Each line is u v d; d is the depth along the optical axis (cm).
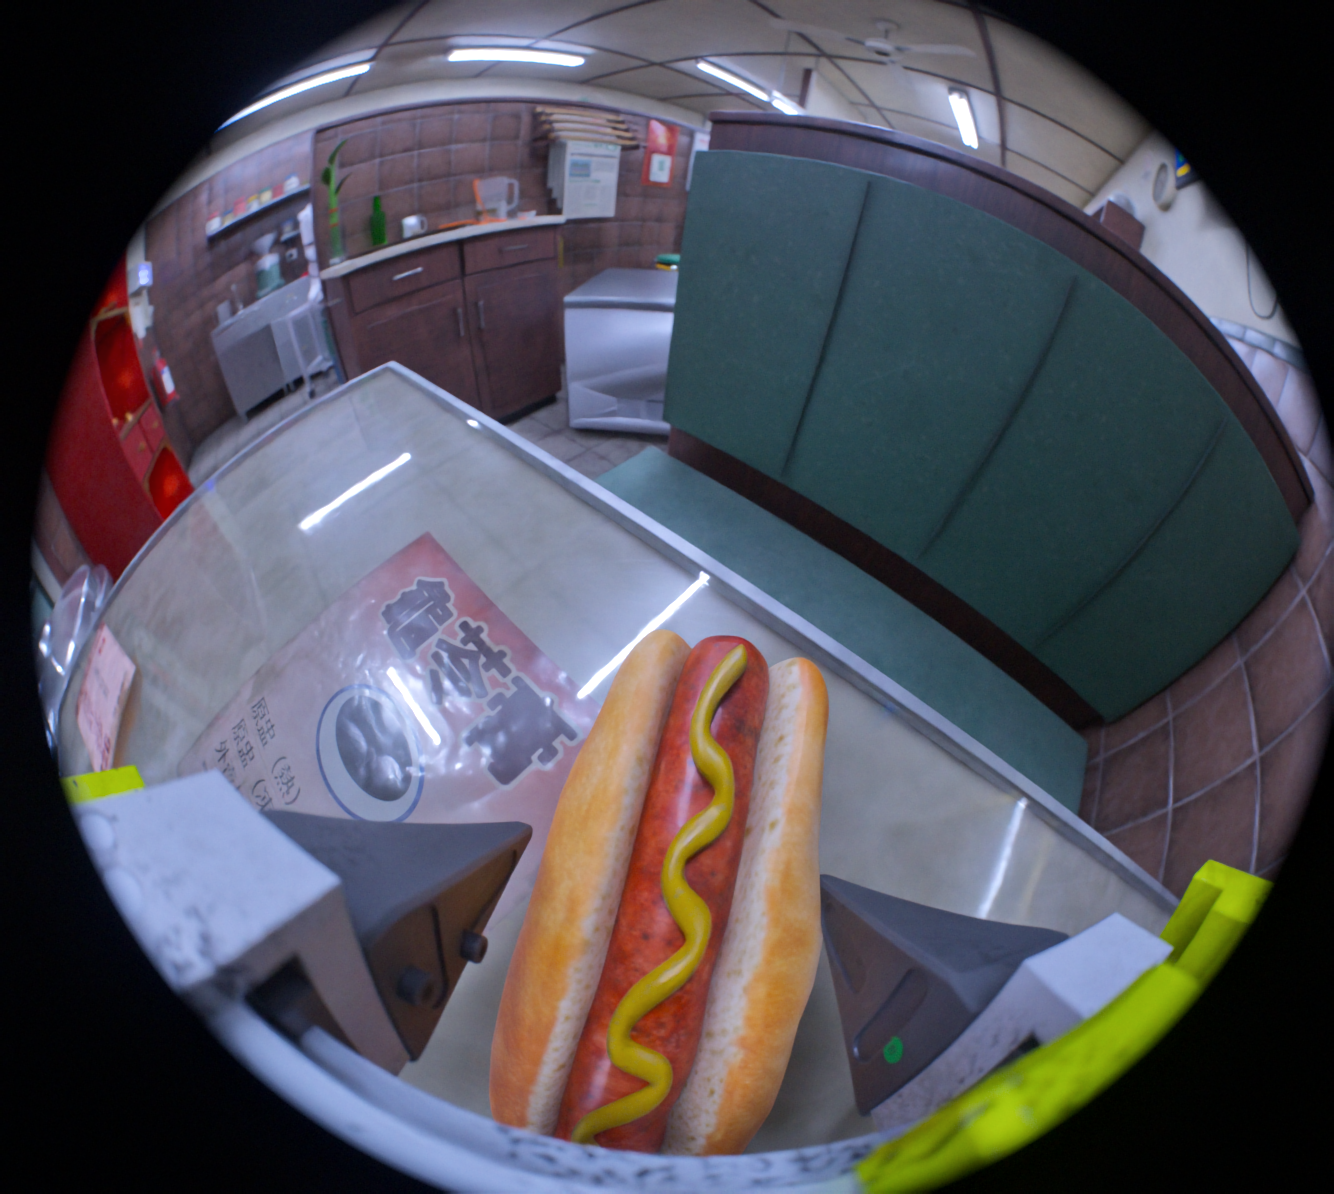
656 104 232.4
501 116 66.9
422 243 71.5
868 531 57.0
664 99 224.8
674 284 126.2
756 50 92.9
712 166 33.2
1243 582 14.7
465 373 118.1
